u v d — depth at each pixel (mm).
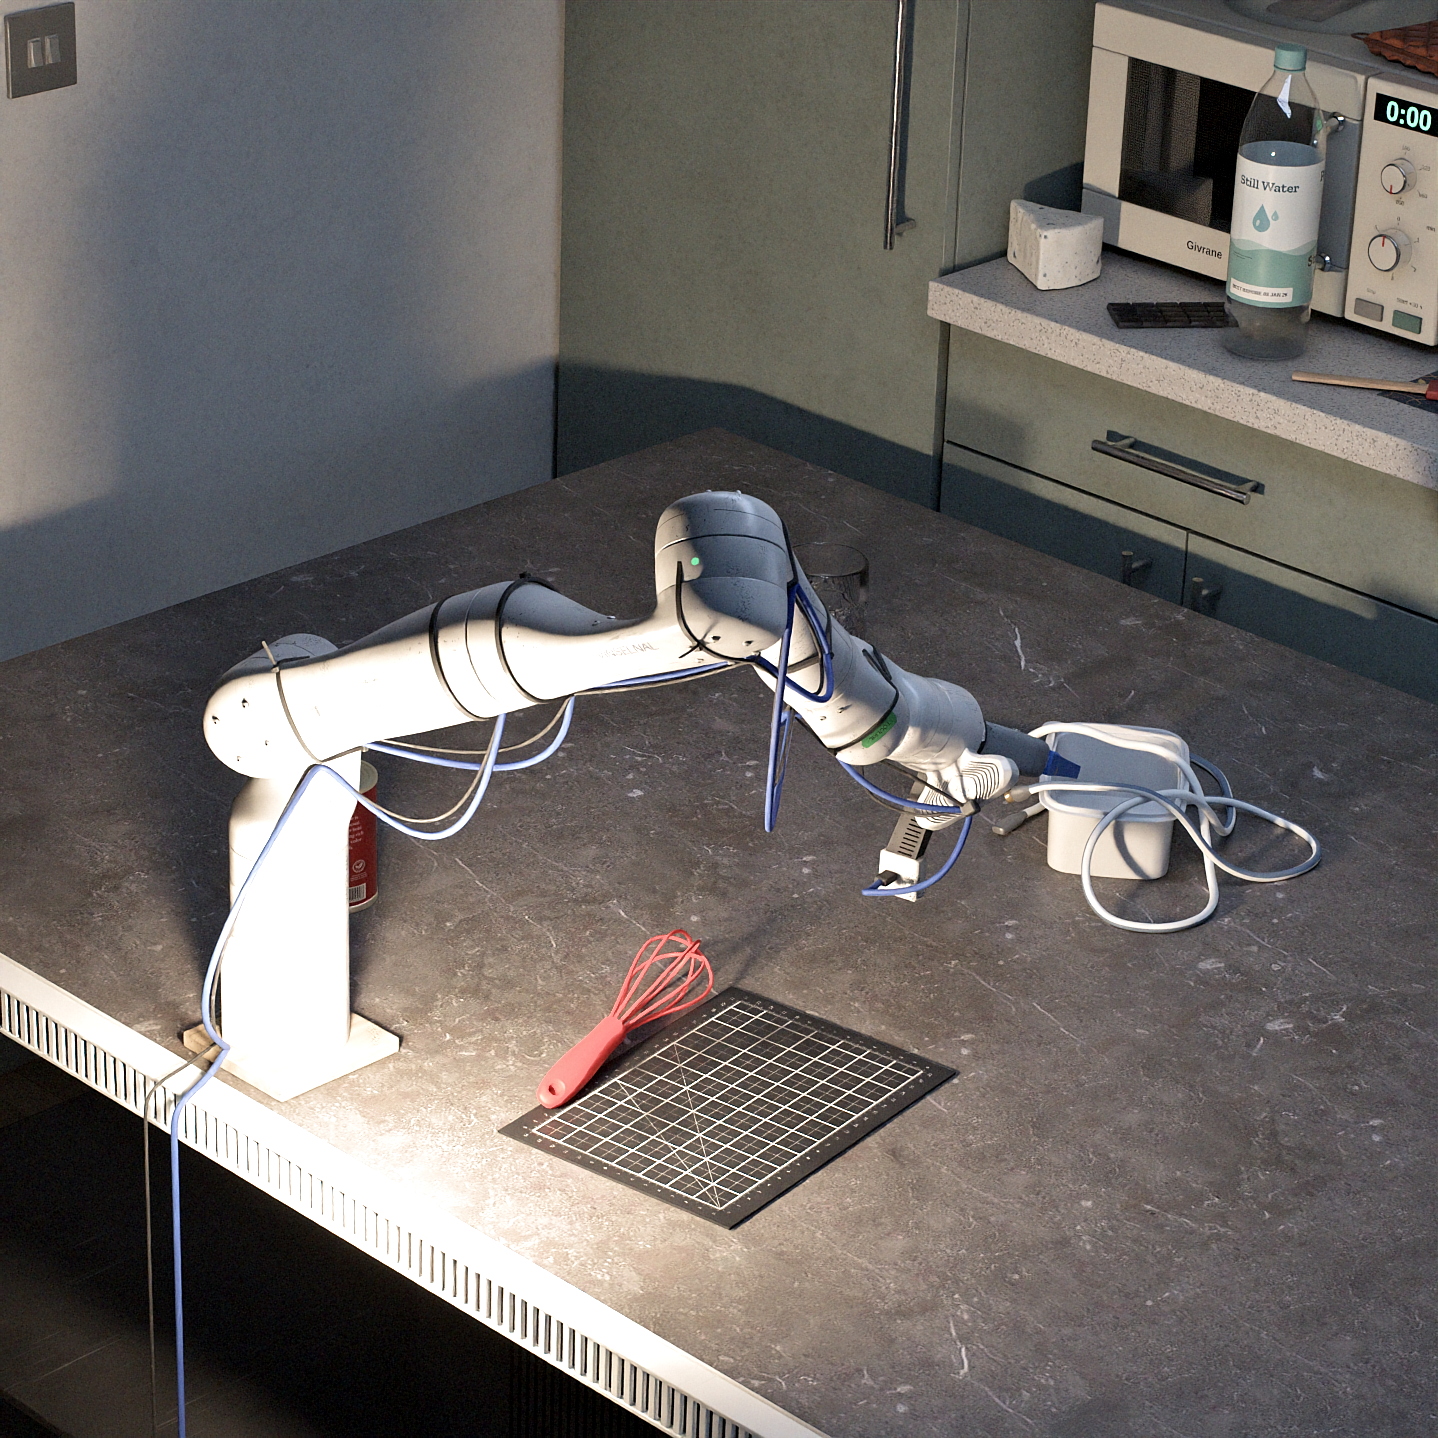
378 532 4891
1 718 3869
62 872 3595
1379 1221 3155
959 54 4417
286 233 4638
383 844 3664
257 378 4676
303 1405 3745
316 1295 3906
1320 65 4292
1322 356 4305
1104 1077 3337
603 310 4908
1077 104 4586
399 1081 3294
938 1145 3234
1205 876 3662
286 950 3244
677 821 3724
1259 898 3627
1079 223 4451
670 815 3734
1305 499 4251
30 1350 3809
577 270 4920
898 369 4600
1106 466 4427
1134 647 4103
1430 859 3707
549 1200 3142
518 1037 3363
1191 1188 3189
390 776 3786
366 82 4653
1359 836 3743
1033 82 4519
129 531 4611
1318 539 4254
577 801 3753
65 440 4504
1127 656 4082
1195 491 4351
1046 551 4522
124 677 3959
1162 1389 2943
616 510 4376
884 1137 3242
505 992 3430
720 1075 3315
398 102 4697
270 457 4729
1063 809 3624
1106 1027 3411
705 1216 3125
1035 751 3414
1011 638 4112
